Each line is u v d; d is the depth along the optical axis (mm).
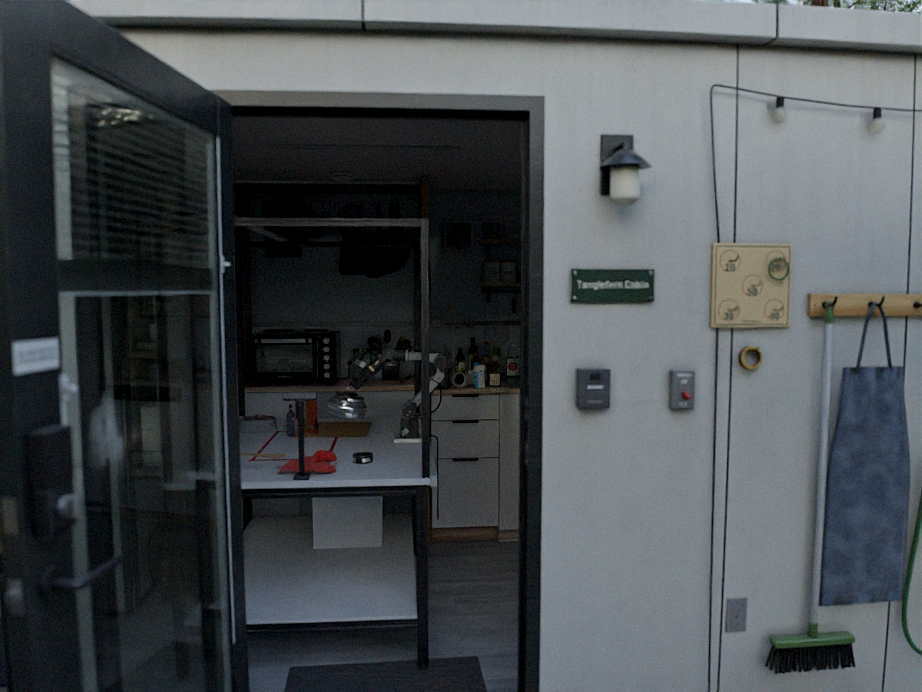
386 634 3028
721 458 2186
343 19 1911
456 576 3651
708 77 2085
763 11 2015
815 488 2224
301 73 1978
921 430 2243
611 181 1996
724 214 2123
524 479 2188
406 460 2939
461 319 4552
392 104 2005
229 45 1953
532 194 2063
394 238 4447
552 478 2141
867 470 2181
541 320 2096
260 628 2670
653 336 2134
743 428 2185
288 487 2616
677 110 2084
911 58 2138
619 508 2169
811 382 2193
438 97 2015
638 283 2103
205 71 1953
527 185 2093
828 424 2160
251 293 4458
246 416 4136
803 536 2234
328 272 4496
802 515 2228
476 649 2899
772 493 2212
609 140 2060
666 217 2108
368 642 2957
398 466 2839
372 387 4176
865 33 2048
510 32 2009
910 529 2268
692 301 2136
